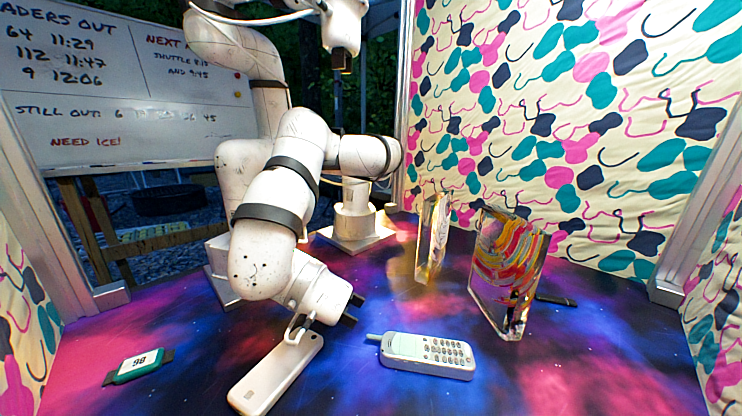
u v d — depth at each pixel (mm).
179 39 1158
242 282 263
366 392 305
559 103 570
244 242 271
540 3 555
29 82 885
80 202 1012
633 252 538
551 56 562
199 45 367
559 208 617
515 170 669
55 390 303
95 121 1004
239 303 445
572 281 542
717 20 404
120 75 1038
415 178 922
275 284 277
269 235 275
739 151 400
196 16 354
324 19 307
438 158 832
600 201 558
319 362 343
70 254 385
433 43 754
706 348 337
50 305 378
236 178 436
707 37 414
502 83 644
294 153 343
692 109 441
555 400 300
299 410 285
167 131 1165
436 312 442
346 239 679
